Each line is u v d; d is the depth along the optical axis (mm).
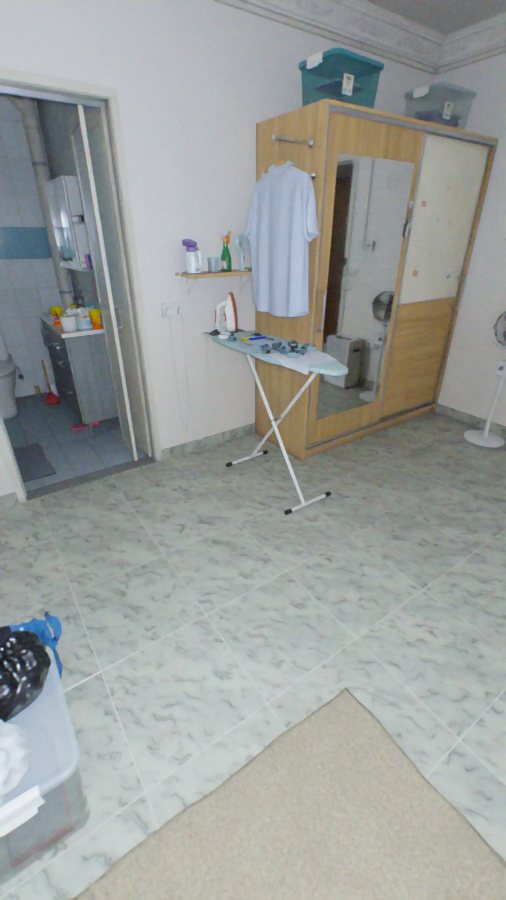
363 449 3035
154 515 2324
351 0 2283
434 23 2565
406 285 2810
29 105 3129
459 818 1110
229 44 2122
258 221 2253
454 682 1458
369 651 1567
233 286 2683
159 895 985
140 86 1975
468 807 1140
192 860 1040
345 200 2210
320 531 2198
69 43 1771
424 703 1393
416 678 1471
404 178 2389
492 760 1242
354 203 2253
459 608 1746
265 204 2160
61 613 1724
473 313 3174
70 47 1778
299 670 1498
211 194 2369
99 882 1002
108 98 1919
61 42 1755
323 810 1130
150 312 2435
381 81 2717
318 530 2206
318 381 2648
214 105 2194
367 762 1232
